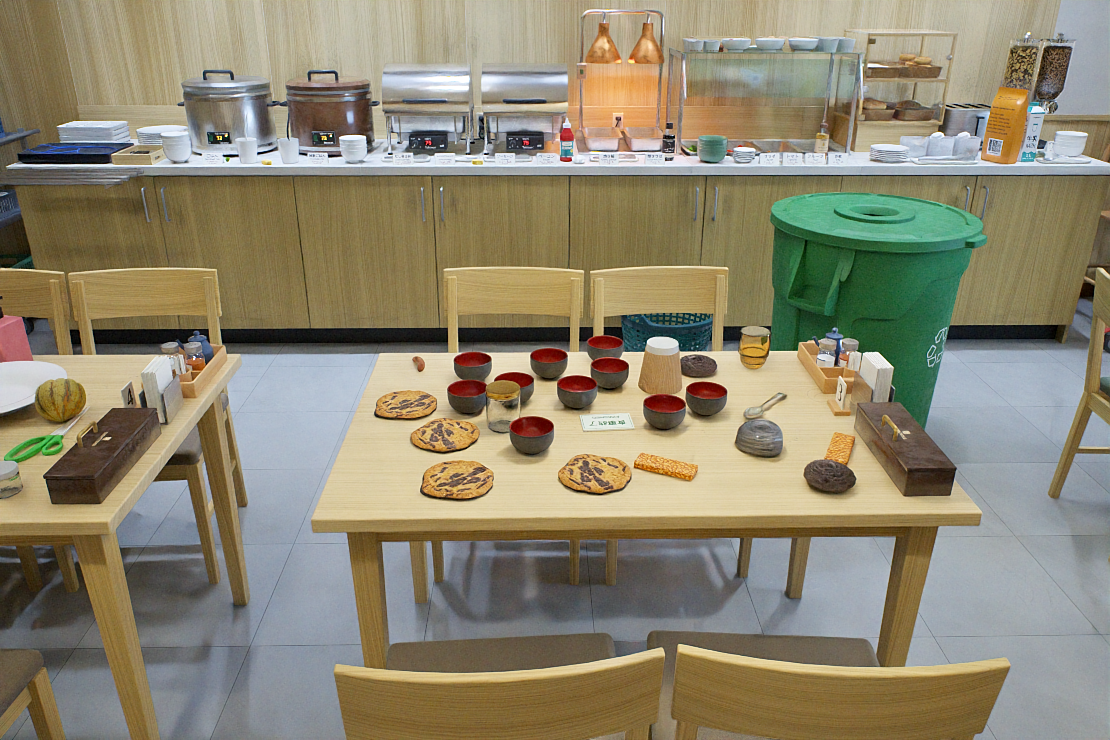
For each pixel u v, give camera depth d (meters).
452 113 3.876
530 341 4.182
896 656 1.754
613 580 2.486
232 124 3.843
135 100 4.283
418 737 1.129
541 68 3.910
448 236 3.883
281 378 3.785
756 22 4.207
